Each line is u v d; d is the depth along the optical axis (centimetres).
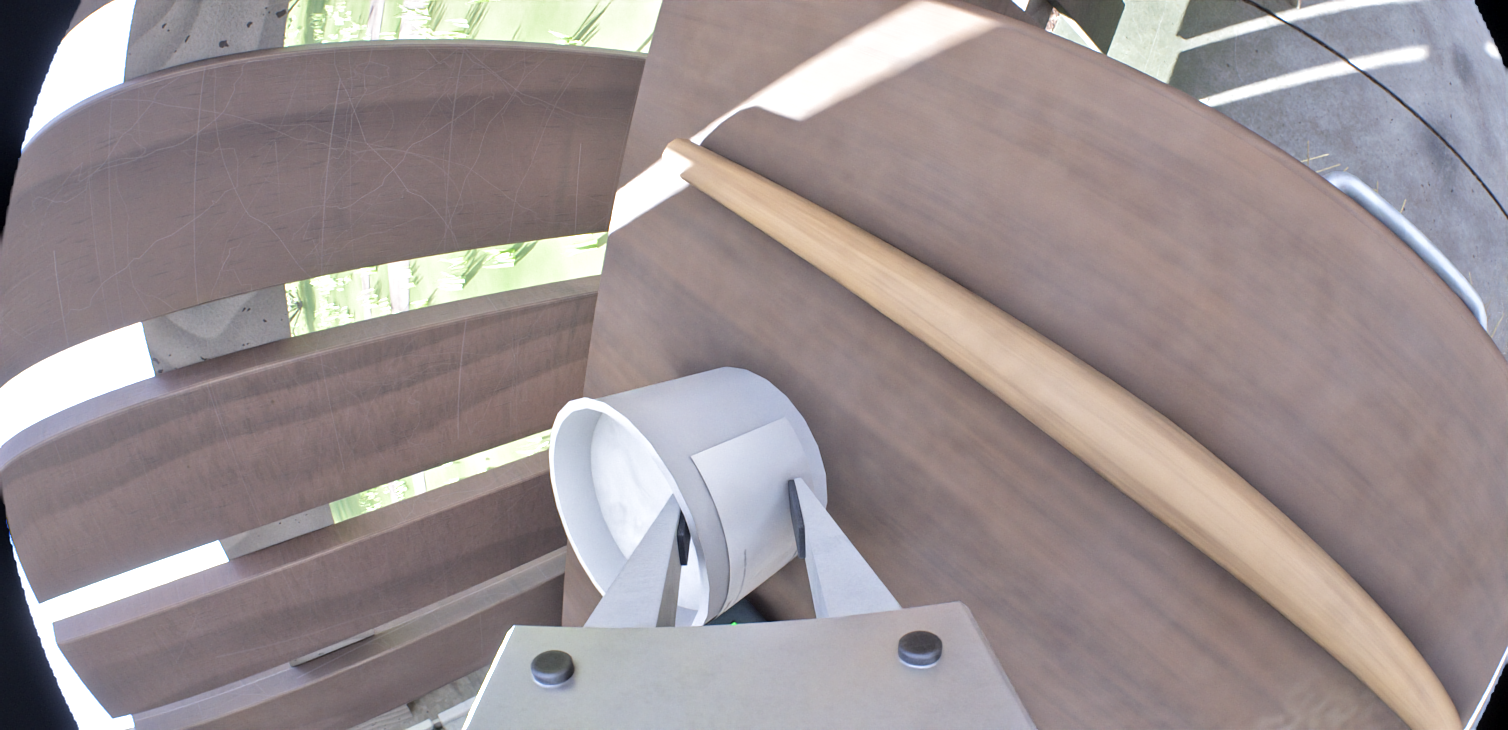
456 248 25.4
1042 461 15.6
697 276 23.1
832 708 6.5
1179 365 12.6
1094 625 15.3
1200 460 11.3
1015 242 14.8
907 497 18.9
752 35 18.6
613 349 28.1
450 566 36.5
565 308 32.7
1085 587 15.3
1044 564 16.1
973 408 16.7
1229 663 12.4
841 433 20.1
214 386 18.3
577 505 22.4
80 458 12.2
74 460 11.8
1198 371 12.3
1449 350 7.2
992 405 16.3
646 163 23.6
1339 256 9.2
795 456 20.0
